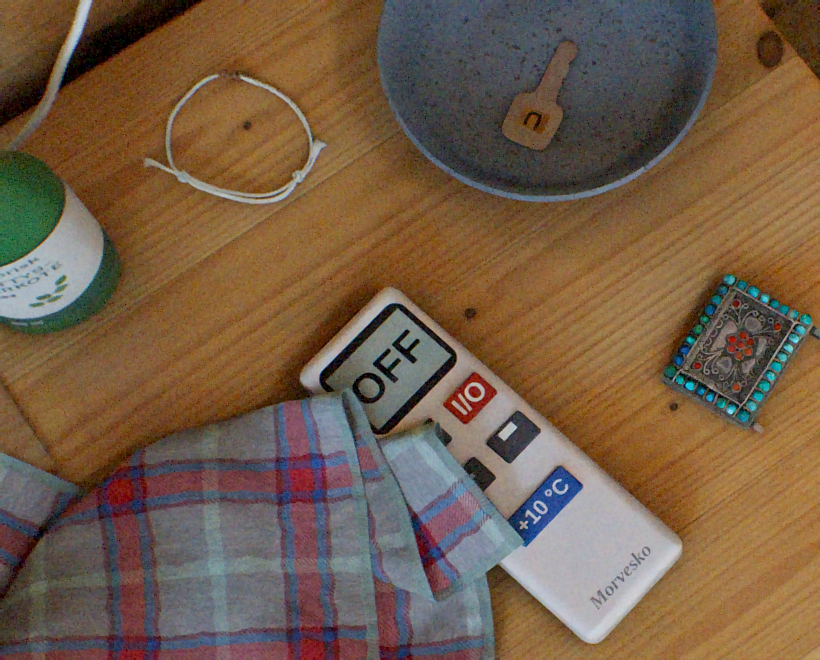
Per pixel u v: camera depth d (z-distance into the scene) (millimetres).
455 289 863
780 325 845
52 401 855
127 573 824
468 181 841
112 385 856
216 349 859
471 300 862
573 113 873
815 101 880
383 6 860
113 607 814
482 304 861
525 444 825
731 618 829
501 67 878
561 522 820
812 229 866
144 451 835
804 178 872
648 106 870
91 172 878
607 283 862
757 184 871
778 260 863
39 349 860
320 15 893
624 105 873
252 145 879
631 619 829
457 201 872
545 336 857
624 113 871
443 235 869
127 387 855
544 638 828
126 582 823
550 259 865
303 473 836
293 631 815
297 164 877
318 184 875
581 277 863
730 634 827
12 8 848
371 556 830
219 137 880
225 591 816
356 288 864
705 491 841
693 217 868
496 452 825
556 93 873
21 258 777
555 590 813
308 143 879
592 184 845
